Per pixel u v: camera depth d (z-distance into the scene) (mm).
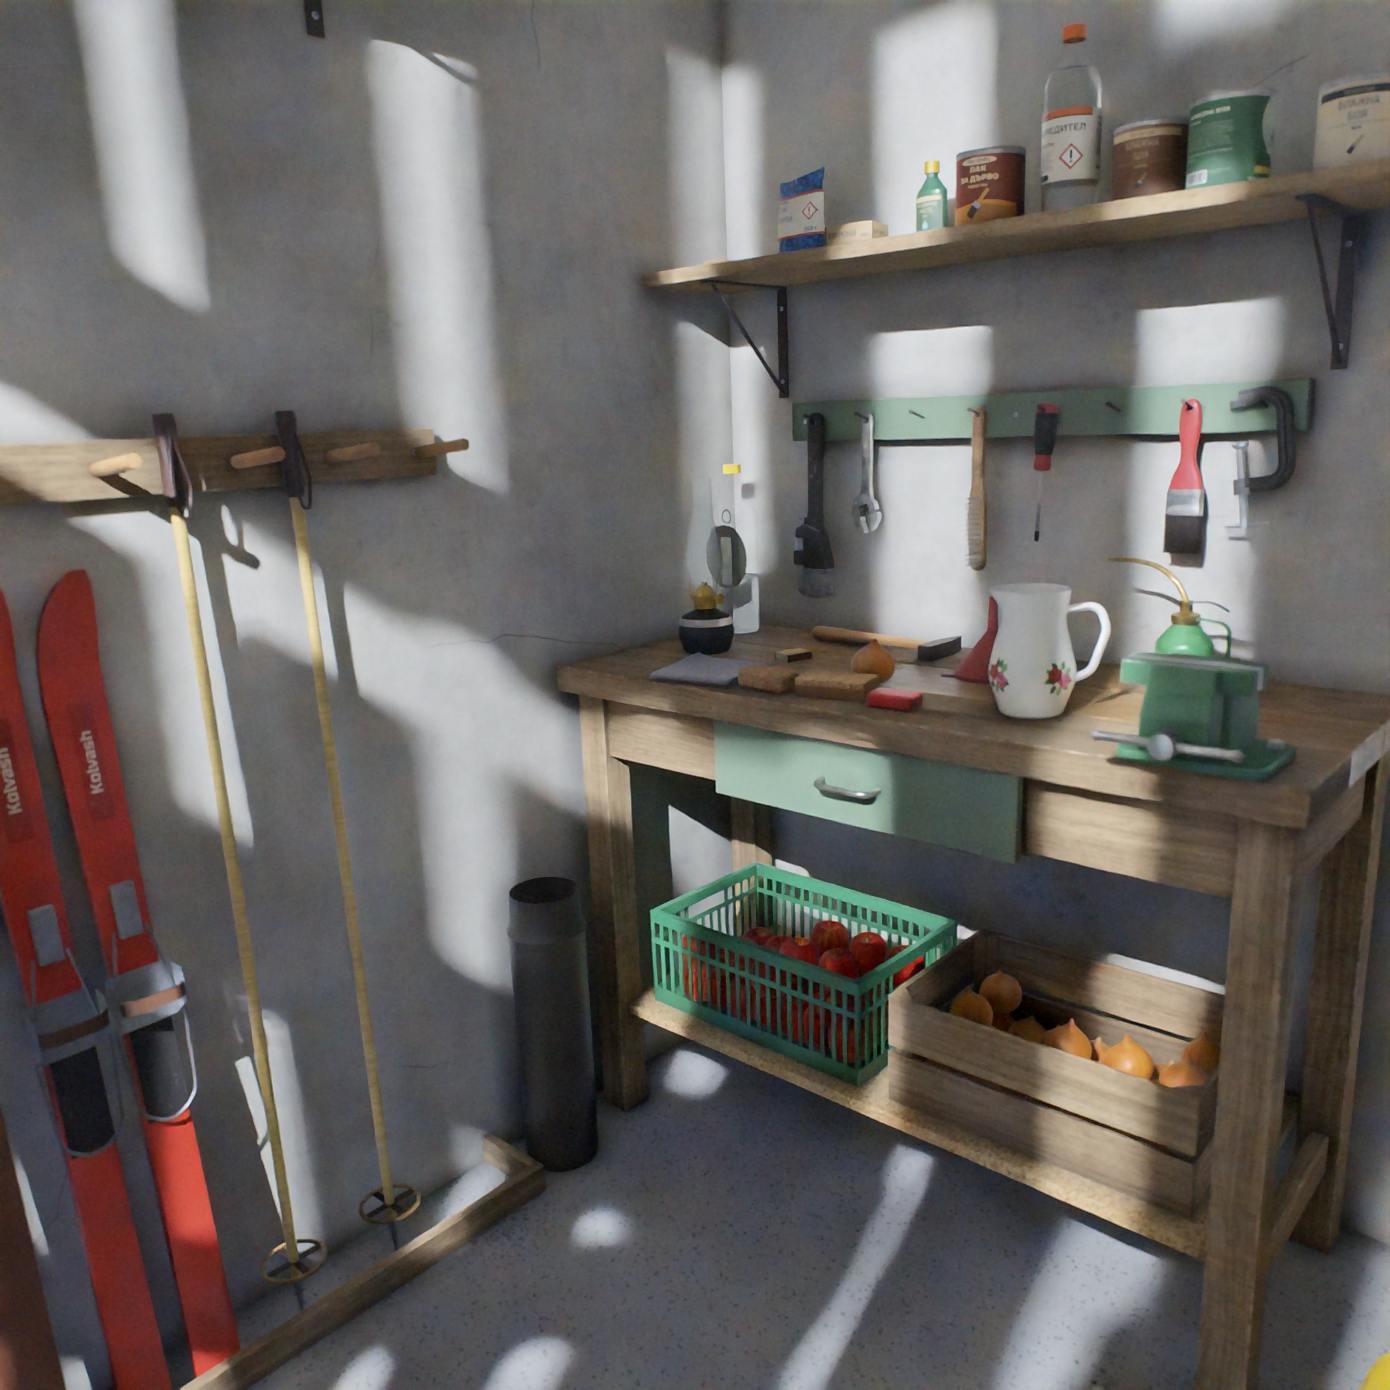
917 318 1991
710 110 2148
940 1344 1618
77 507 1421
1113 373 1789
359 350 1677
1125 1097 1546
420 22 1682
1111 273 1761
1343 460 1604
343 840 1692
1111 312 1773
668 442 2177
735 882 2270
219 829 1612
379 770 1795
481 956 1997
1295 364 1620
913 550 2088
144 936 1496
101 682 1461
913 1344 1620
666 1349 1628
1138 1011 1825
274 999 1710
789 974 1907
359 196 1646
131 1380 1492
